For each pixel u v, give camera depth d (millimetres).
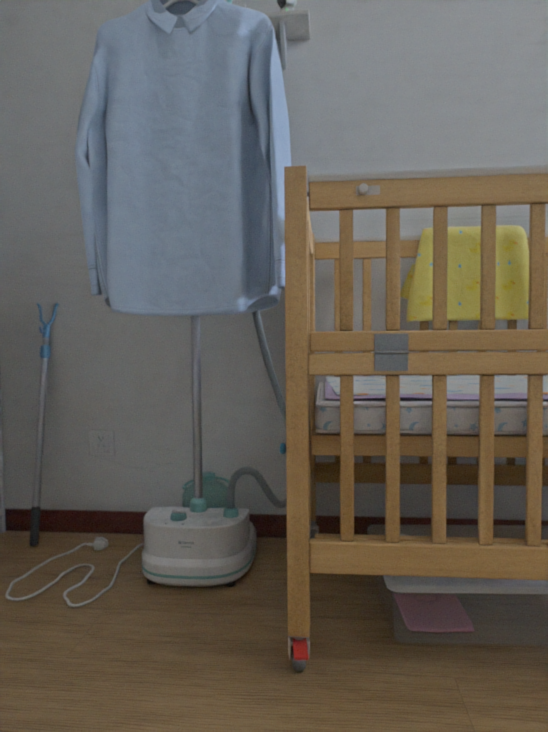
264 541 1715
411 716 920
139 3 1712
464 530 1425
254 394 1737
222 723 908
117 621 1238
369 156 1668
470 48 1625
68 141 1755
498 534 1394
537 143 1620
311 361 997
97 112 1349
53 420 1806
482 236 964
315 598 1338
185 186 1354
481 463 982
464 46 1626
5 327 1806
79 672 1050
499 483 1597
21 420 1816
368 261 1606
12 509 1823
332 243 1609
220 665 1068
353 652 1108
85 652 1117
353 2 1650
